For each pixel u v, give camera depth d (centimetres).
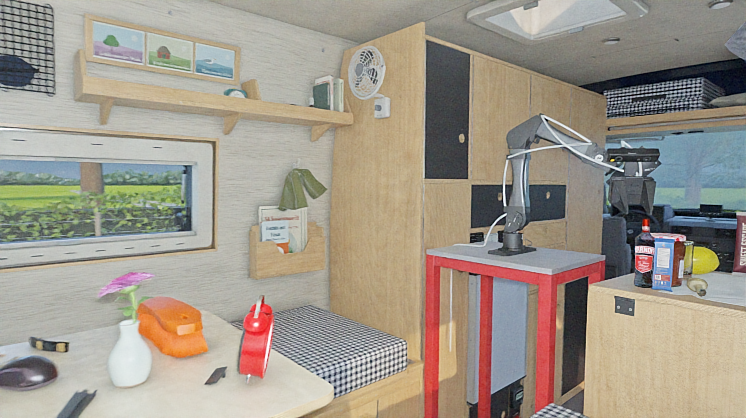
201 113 153.0
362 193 182.7
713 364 84.5
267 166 176.7
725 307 82.5
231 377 67.8
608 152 119.0
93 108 134.7
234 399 60.9
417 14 164.8
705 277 108.9
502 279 191.5
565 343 243.4
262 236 173.3
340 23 170.6
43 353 77.0
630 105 260.3
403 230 165.3
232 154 166.4
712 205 318.8
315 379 67.2
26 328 129.6
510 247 143.1
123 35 135.5
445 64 163.7
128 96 125.9
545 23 184.7
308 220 193.4
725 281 104.4
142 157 146.3
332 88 174.6
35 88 124.6
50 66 125.8
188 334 75.8
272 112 156.3
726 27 177.4
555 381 237.5
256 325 63.5
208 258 164.8
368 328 162.0
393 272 170.3
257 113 152.6
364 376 137.7
